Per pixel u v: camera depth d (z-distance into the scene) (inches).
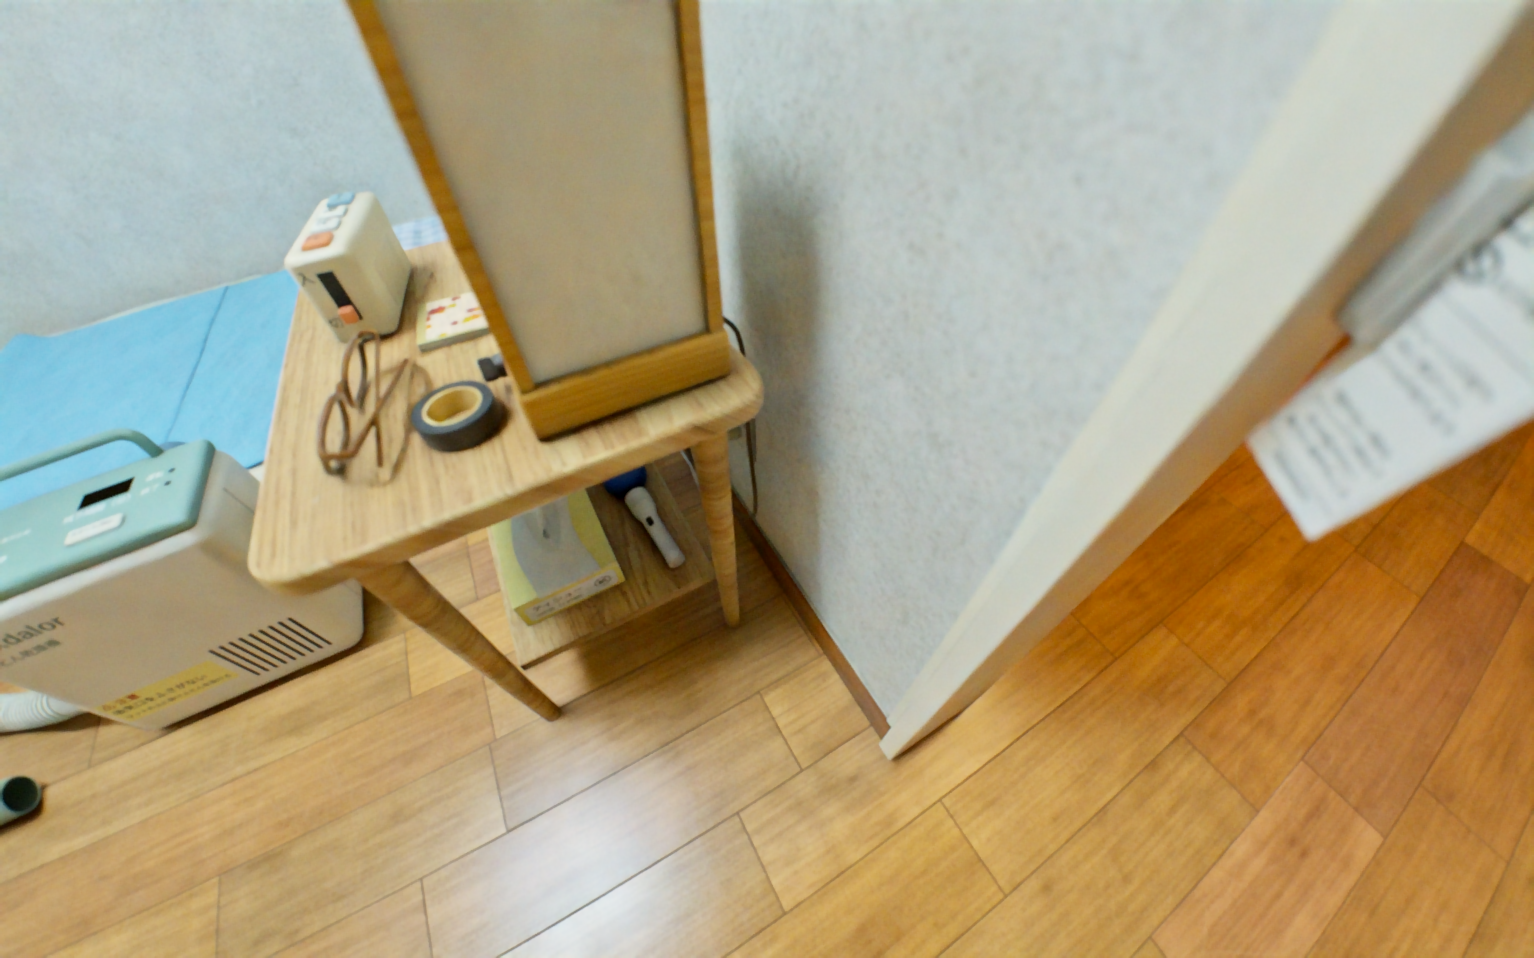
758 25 11.81
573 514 23.65
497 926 18.72
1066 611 16.08
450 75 7.53
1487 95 3.94
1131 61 5.80
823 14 9.87
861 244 11.72
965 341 10.05
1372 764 21.80
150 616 18.76
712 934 18.69
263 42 38.87
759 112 13.25
